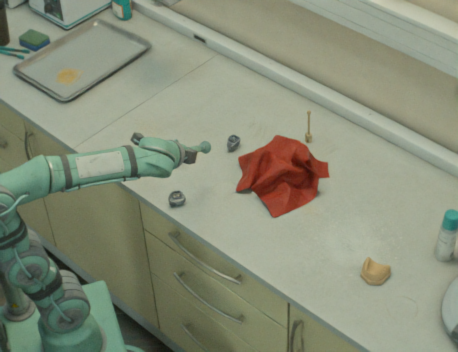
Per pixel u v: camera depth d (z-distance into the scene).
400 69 2.299
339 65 2.464
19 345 2.166
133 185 2.321
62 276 2.030
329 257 2.103
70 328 2.021
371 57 2.354
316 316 1.978
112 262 2.746
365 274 2.031
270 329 2.222
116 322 2.217
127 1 2.878
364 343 1.909
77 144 2.456
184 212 2.238
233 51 2.699
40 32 2.842
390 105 2.401
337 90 2.528
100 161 1.820
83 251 2.880
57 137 2.483
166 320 2.686
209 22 2.792
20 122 2.680
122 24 2.910
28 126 2.650
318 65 2.529
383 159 2.356
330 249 2.122
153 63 2.732
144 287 2.668
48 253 3.254
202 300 2.330
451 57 2.068
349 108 2.461
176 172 2.352
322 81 2.554
